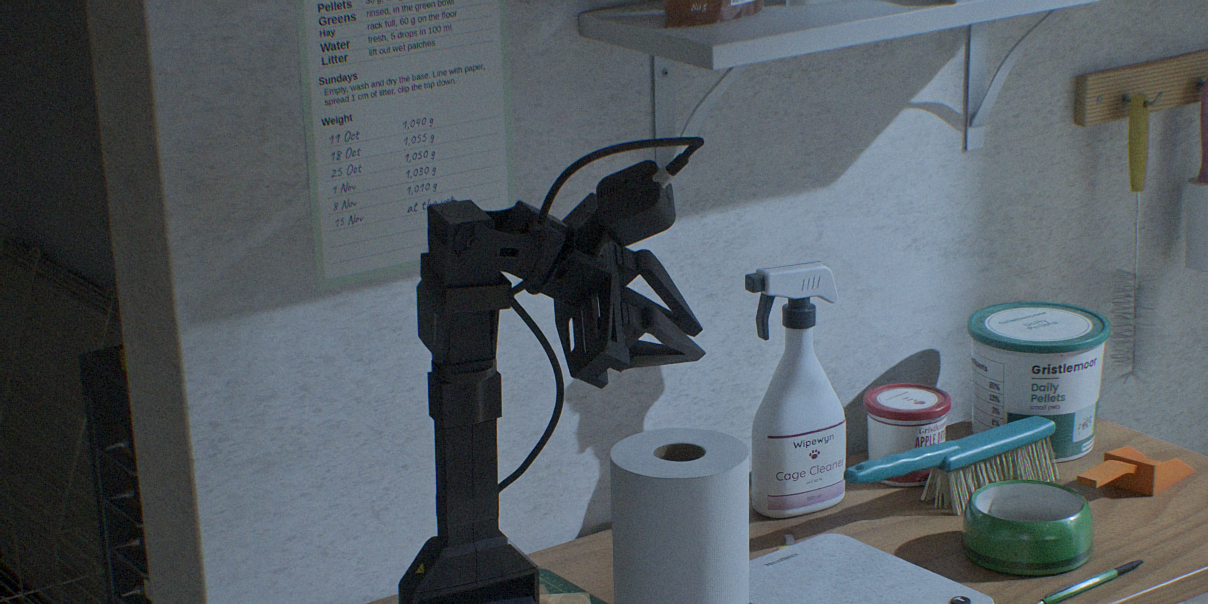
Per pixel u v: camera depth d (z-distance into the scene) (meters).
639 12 2.122
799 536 2.280
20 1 3.371
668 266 2.279
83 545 3.481
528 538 2.272
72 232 3.422
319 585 2.140
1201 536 2.262
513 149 2.130
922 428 2.367
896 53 2.378
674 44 2.020
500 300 1.602
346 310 2.072
